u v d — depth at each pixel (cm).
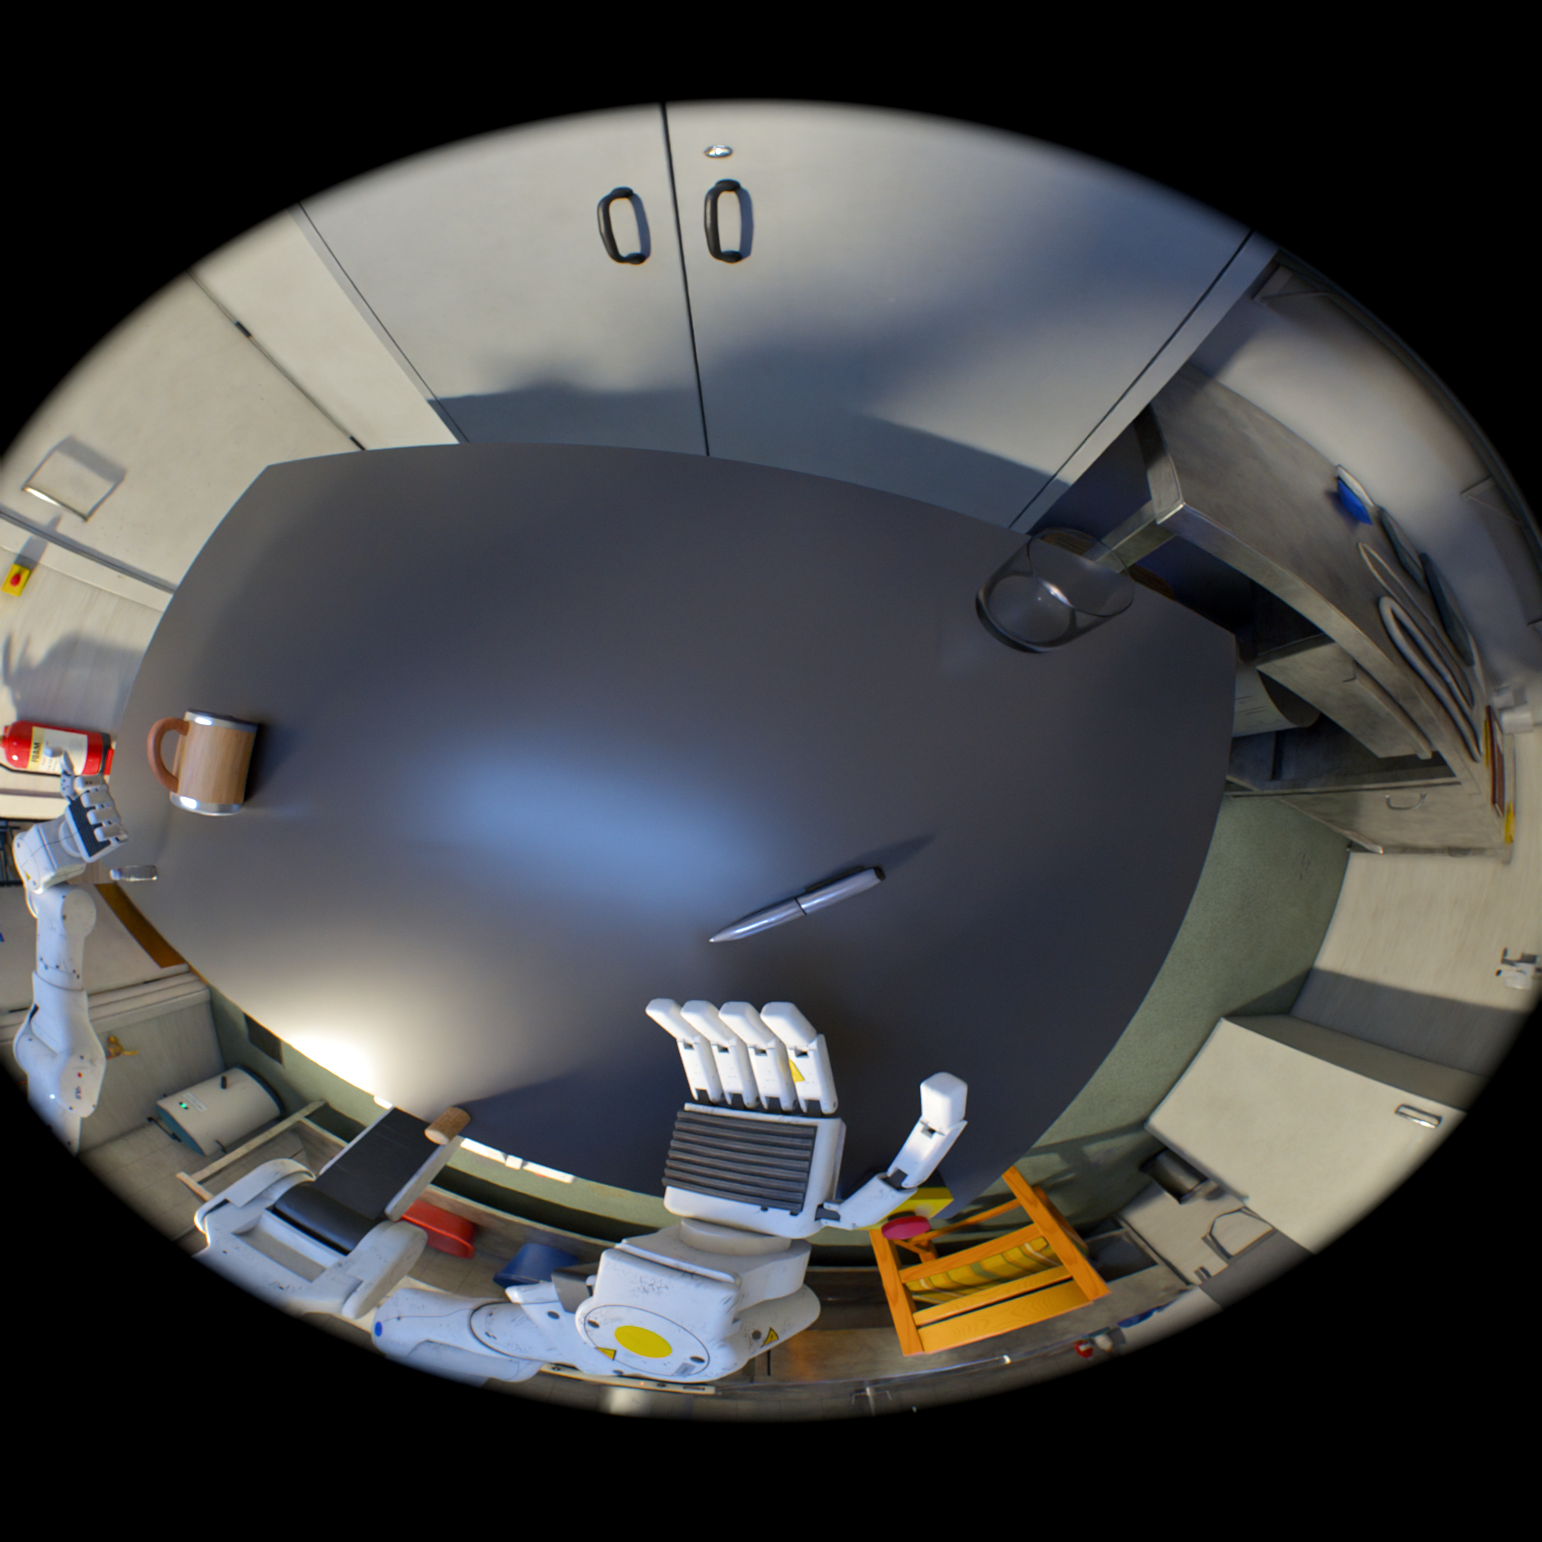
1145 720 33.1
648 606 34.2
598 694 33.4
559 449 36.5
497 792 32.6
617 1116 29.4
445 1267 51.2
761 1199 13.2
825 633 33.9
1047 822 32.2
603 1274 8.1
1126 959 30.7
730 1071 19.8
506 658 33.8
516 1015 30.6
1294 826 110.2
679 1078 29.9
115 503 34.0
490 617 34.3
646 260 20.3
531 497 35.8
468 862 32.0
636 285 24.4
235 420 53.2
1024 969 30.8
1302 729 85.6
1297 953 103.8
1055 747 32.8
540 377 41.6
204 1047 90.0
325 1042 29.6
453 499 36.0
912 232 12.9
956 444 43.2
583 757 32.9
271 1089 96.4
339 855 32.0
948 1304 31.9
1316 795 76.8
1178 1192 62.3
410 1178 30.9
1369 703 31.1
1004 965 30.9
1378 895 84.3
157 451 35.9
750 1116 17.7
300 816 32.4
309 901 31.5
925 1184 25.5
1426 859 64.5
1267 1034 78.7
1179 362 17.2
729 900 31.7
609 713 33.3
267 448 72.6
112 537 39.9
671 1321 5.2
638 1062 30.1
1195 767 32.6
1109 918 31.2
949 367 30.8
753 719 33.2
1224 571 80.6
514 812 32.5
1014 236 9.9
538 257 18.2
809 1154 14.8
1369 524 25.8
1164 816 32.1
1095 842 31.9
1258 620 44.0
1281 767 91.6
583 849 32.2
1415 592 26.5
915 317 24.7
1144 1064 101.2
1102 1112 98.9
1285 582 27.3
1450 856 49.7
